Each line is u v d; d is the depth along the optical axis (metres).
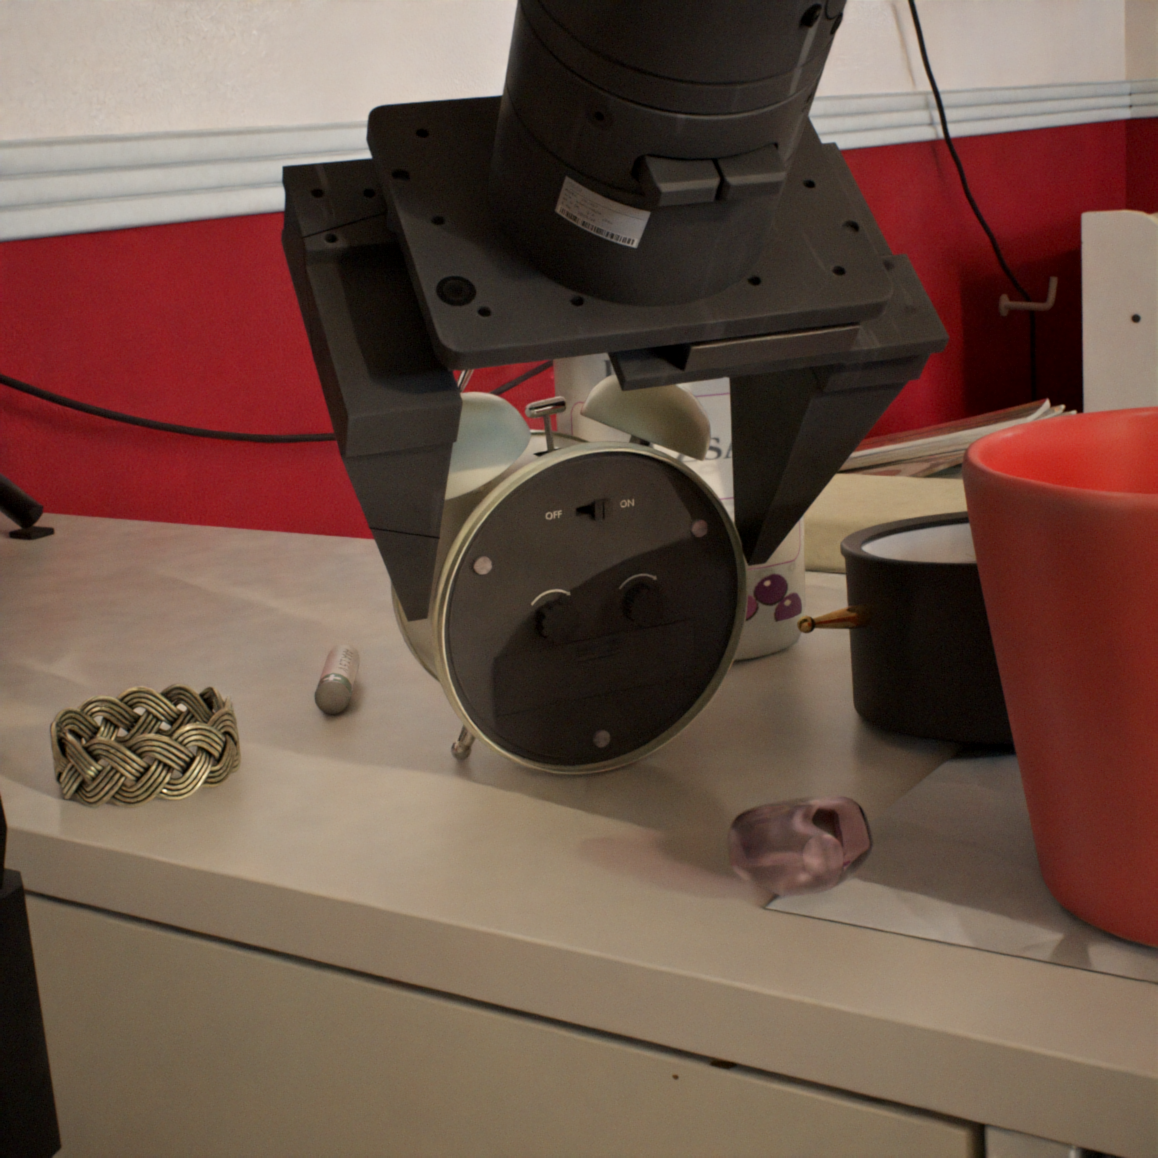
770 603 0.579
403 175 0.402
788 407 0.449
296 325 1.281
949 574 0.472
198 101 1.191
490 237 0.393
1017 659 0.367
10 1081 0.408
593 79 0.344
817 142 0.427
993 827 0.435
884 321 0.420
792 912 0.396
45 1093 0.417
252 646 0.642
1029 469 0.409
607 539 0.478
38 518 0.861
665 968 0.376
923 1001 0.354
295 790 0.495
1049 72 2.478
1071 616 0.347
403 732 0.537
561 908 0.408
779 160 0.360
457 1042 0.415
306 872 0.438
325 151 1.283
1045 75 2.466
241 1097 0.460
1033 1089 0.336
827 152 0.457
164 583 0.746
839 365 0.423
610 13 0.332
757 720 0.526
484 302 0.382
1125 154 2.767
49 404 1.105
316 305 0.402
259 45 1.234
